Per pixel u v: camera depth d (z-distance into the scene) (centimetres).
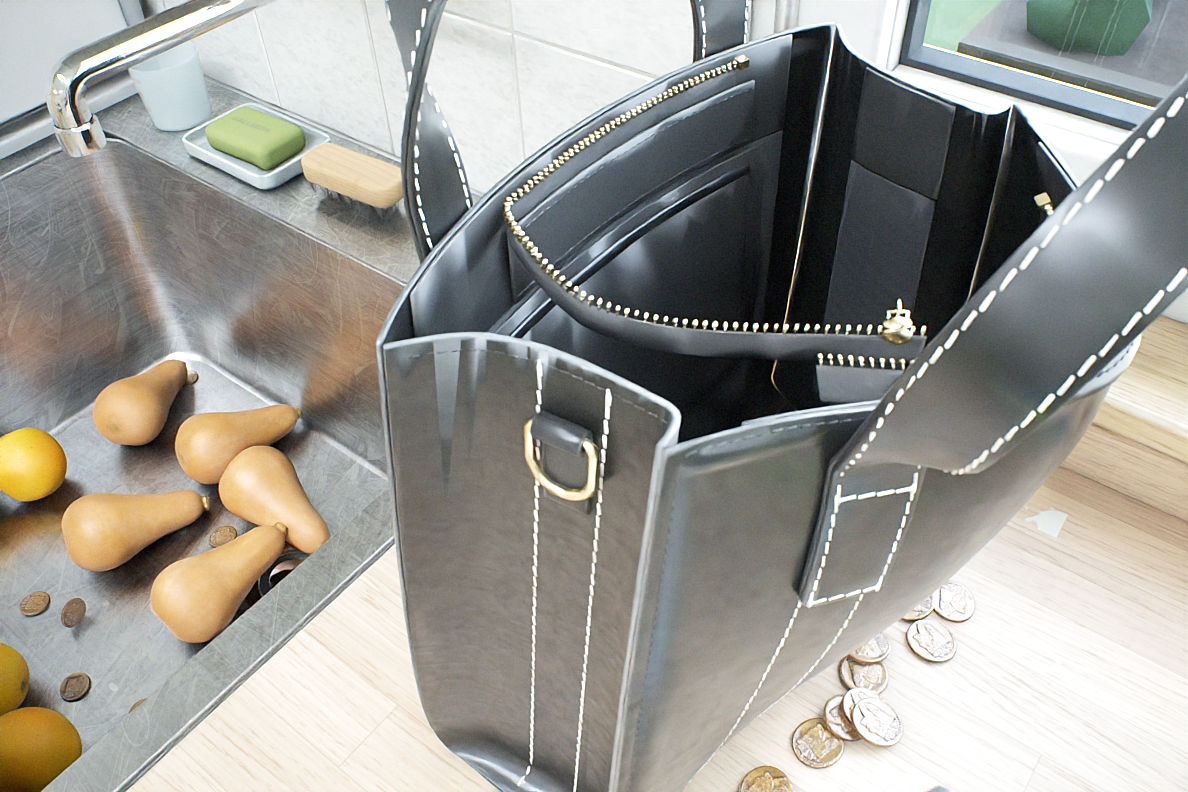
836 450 27.6
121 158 90.1
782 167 47.9
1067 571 52.1
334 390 89.6
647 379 47.8
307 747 46.4
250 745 46.5
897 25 55.4
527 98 69.6
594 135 37.0
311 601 52.3
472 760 45.2
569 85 66.3
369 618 51.4
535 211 35.6
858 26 54.4
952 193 41.1
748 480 27.5
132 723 47.5
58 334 94.4
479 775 45.2
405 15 28.0
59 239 90.8
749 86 42.1
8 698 73.1
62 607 82.9
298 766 45.7
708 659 32.5
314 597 52.5
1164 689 47.0
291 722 47.3
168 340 104.1
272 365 95.3
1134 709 46.4
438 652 39.9
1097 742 45.3
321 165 77.2
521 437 31.1
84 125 55.1
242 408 99.4
